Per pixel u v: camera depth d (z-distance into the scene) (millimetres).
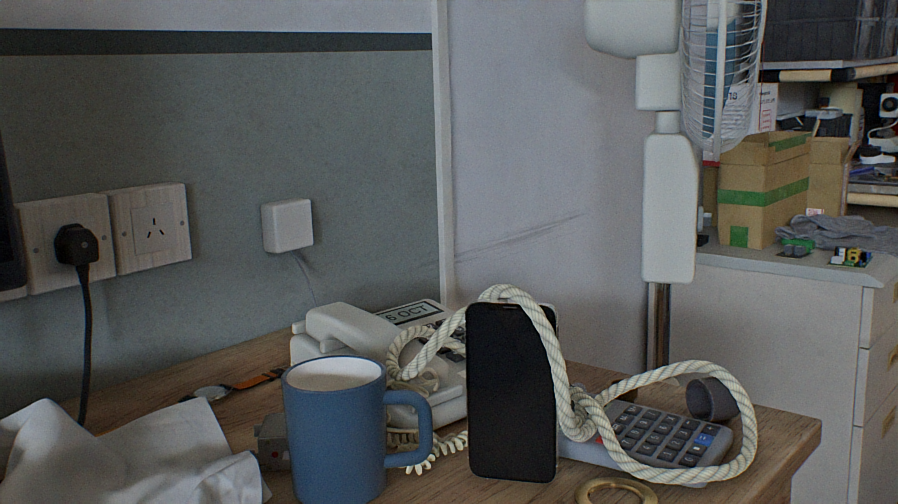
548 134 1524
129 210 878
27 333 841
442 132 1276
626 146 1756
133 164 906
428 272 1308
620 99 1713
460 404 773
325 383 685
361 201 1177
